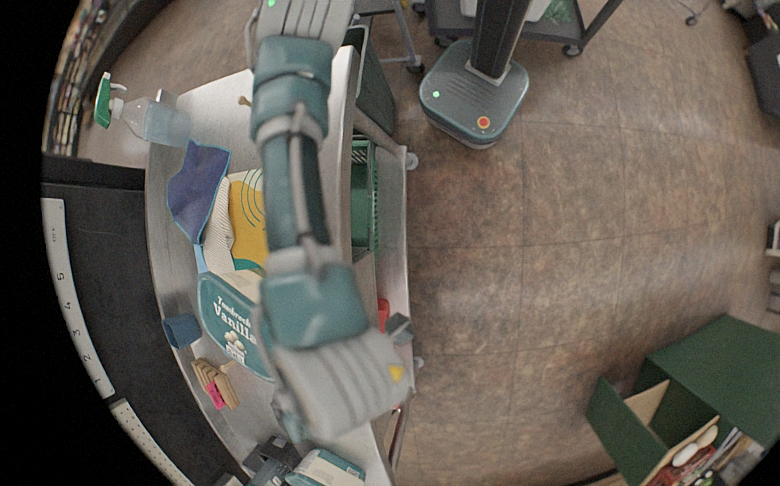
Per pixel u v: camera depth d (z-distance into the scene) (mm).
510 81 1011
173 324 226
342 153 332
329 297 119
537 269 1196
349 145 357
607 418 880
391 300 951
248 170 323
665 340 1151
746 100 1288
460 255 1201
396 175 985
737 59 1323
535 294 1187
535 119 1247
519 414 1125
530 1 536
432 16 953
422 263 1198
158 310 239
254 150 325
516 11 560
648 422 798
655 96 1265
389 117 1125
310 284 114
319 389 85
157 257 269
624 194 1222
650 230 1208
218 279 201
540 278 1193
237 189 319
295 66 160
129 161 1229
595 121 1249
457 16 1094
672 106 1263
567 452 1078
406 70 1263
